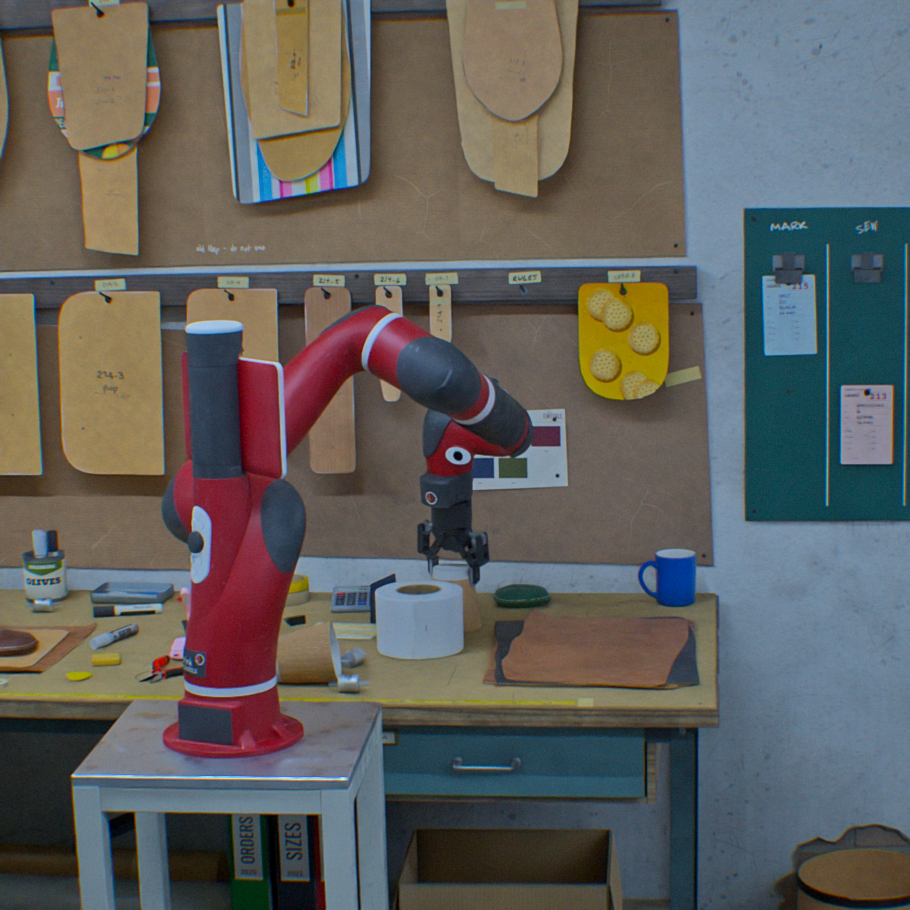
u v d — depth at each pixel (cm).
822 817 410.2
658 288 389.9
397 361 326.1
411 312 401.4
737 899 415.3
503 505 406.0
